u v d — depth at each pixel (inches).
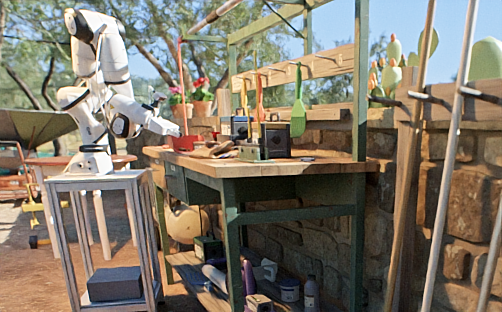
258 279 98.77
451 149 49.06
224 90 115.23
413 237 63.97
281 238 112.32
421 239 66.12
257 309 74.02
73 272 86.65
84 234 96.37
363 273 81.81
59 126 239.42
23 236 171.20
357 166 67.44
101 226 136.87
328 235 90.69
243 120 87.16
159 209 112.02
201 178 69.82
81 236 96.46
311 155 81.91
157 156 92.45
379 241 74.71
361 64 63.81
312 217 68.04
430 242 63.82
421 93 52.71
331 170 65.84
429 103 52.81
